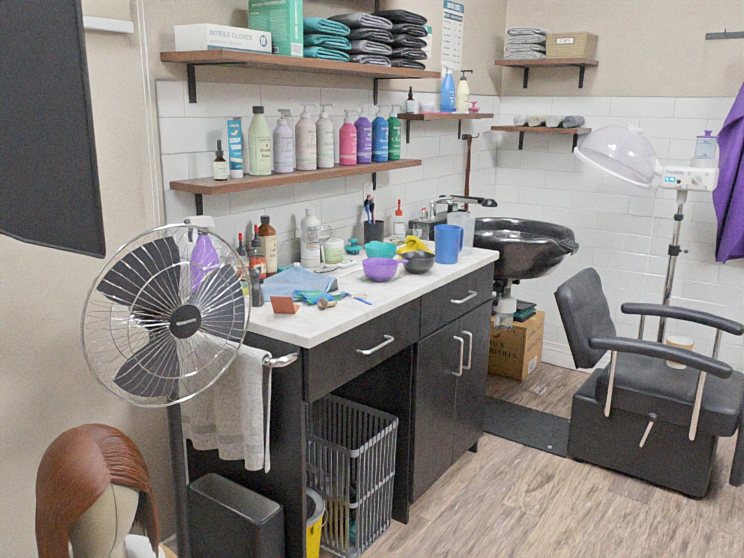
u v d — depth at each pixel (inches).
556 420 116.73
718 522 89.53
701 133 117.00
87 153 33.18
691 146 118.38
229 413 63.82
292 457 65.01
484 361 100.22
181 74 67.39
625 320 132.17
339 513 84.40
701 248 121.08
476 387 99.16
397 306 73.42
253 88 76.36
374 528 83.81
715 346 103.23
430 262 82.14
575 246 102.46
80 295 61.75
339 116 91.27
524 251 99.57
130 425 69.25
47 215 32.76
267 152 73.86
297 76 82.49
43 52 31.03
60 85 31.76
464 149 126.72
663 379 95.42
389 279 79.36
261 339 63.90
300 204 87.14
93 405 64.97
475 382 98.47
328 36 74.58
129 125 63.21
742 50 110.76
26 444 59.63
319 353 62.55
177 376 56.77
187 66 67.70
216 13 69.95
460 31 117.13
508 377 134.86
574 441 102.87
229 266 58.77
